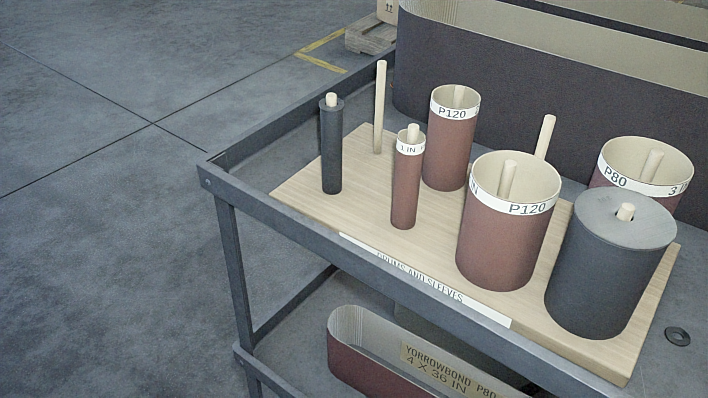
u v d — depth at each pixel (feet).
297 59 9.500
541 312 1.735
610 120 2.127
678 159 1.773
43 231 6.165
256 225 6.293
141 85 8.709
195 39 10.032
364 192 2.173
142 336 5.124
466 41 2.324
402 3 2.596
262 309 5.381
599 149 2.212
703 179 2.033
